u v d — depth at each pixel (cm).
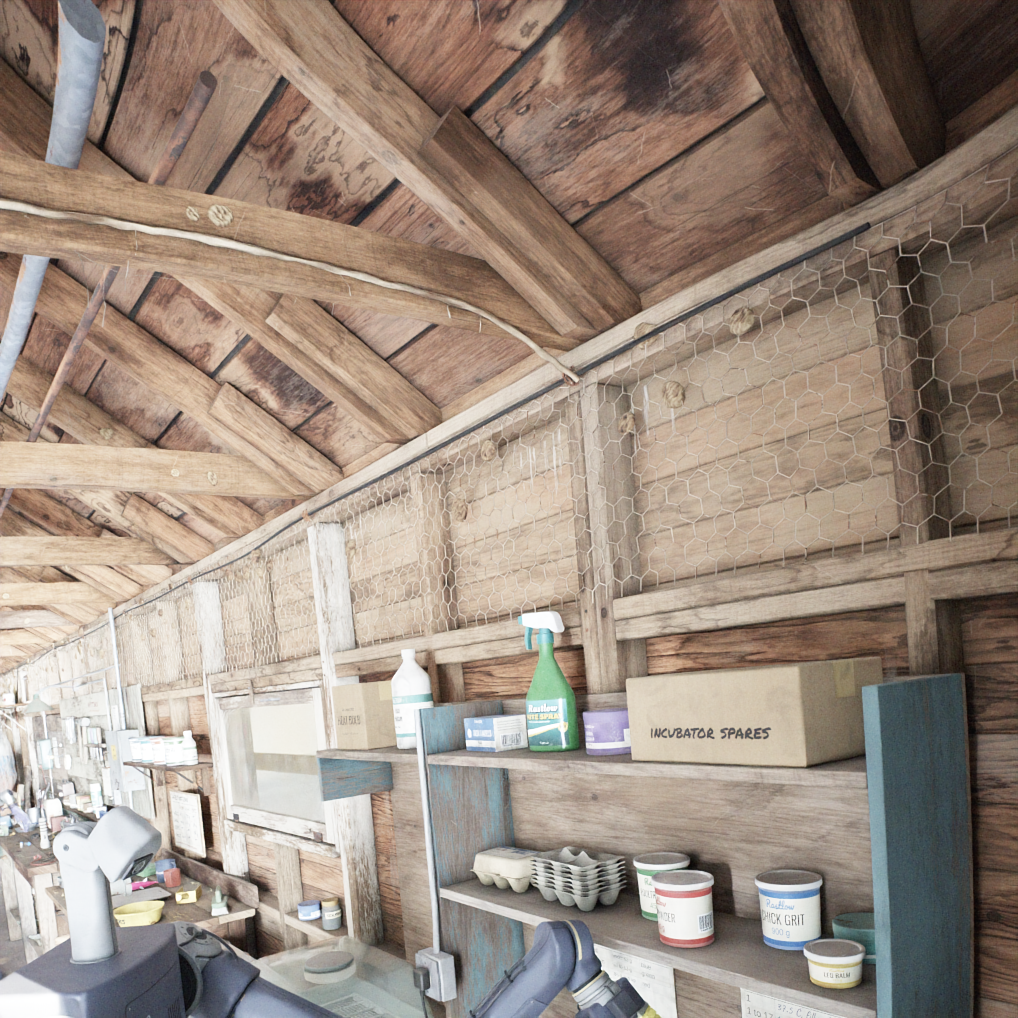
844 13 92.1
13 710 936.3
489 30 116.4
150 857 114.4
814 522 131.5
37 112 158.7
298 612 296.8
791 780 103.6
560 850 162.6
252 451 241.6
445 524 212.2
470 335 180.0
